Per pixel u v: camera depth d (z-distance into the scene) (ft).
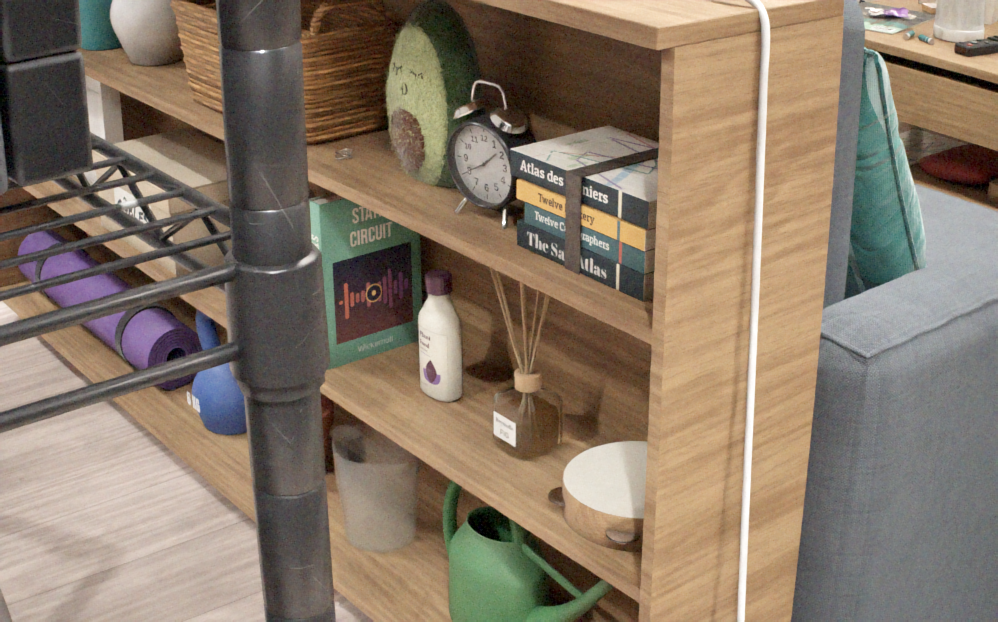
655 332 4.387
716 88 4.168
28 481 7.792
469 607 6.061
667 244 4.248
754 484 4.879
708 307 4.444
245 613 6.717
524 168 4.964
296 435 1.592
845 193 5.172
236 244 1.516
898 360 4.898
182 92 6.952
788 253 4.604
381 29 6.080
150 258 1.548
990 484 5.531
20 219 9.560
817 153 4.541
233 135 1.466
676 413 4.508
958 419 5.221
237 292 1.524
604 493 5.137
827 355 4.937
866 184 5.554
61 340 8.847
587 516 5.073
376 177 5.759
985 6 10.753
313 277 1.534
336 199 6.134
